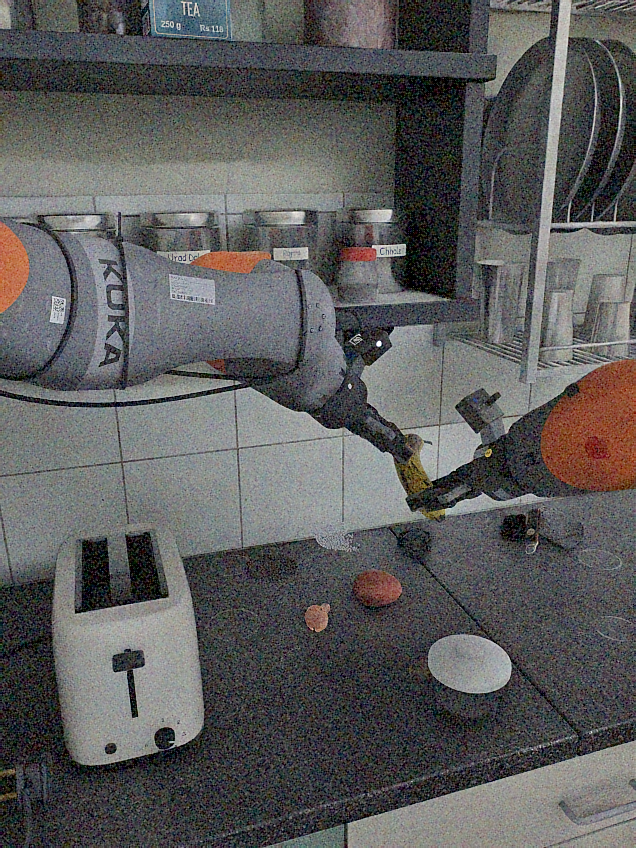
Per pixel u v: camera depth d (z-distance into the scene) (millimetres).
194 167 1073
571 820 864
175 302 599
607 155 994
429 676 945
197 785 775
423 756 811
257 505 1276
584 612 1085
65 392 1110
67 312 533
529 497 1467
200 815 737
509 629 1045
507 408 1381
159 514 1222
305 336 667
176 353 613
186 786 773
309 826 749
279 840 741
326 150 1126
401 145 1127
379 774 787
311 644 1015
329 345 718
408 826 813
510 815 864
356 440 1298
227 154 1082
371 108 1128
